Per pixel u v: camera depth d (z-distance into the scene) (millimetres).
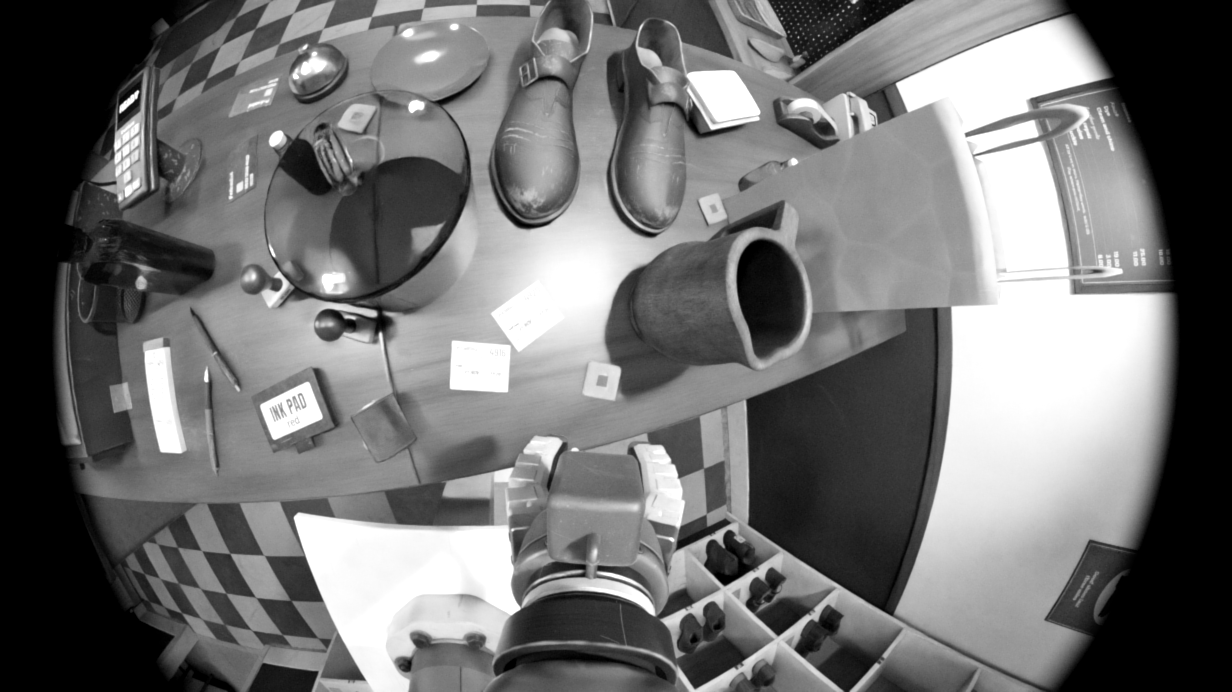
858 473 861
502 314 318
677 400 395
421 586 246
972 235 147
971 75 284
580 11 261
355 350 262
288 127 205
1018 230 324
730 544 1398
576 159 308
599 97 348
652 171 324
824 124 481
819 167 265
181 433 151
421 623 205
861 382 844
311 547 201
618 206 351
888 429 753
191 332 167
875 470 796
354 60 226
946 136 137
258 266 172
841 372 917
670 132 317
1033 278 135
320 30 710
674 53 315
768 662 722
